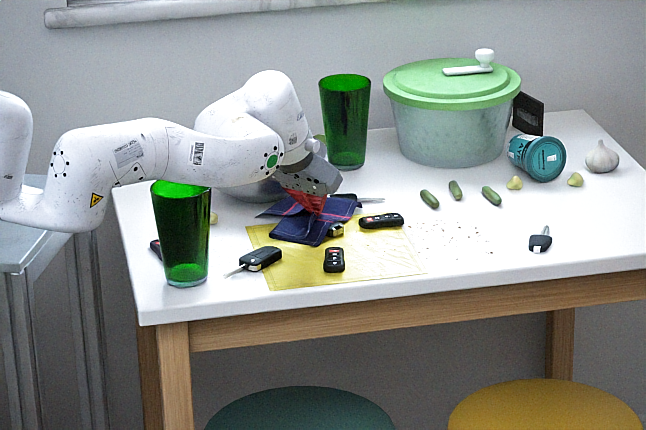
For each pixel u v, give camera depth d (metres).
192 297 2.406
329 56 2.953
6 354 2.339
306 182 2.488
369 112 3.010
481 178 2.784
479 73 2.849
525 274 2.475
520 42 3.014
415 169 2.828
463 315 2.528
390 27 2.954
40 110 2.887
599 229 2.584
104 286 3.041
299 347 3.170
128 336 3.090
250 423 2.648
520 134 2.809
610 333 3.295
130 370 3.119
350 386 3.226
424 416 3.286
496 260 2.492
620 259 2.497
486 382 3.283
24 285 2.299
